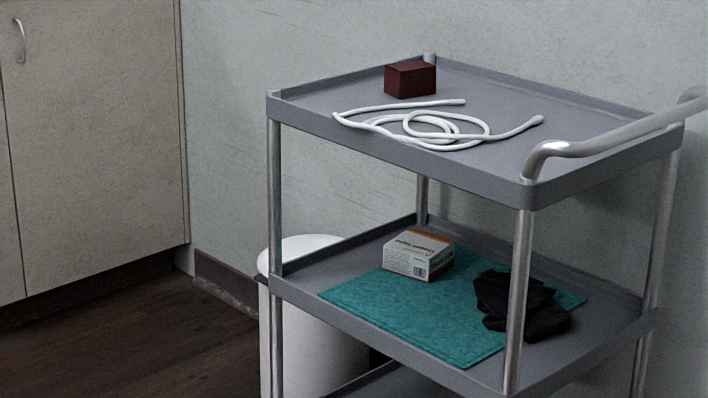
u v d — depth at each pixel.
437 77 1.918
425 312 1.758
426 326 1.714
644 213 1.785
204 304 2.775
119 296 2.807
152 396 2.365
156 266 2.912
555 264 1.898
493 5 1.905
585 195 1.866
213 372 2.465
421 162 1.496
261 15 2.400
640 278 1.826
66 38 2.424
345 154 2.313
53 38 2.400
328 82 1.823
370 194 2.287
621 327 1.730
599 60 1.771
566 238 1.923
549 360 1.629
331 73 2.277
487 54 1.945
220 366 2.490
